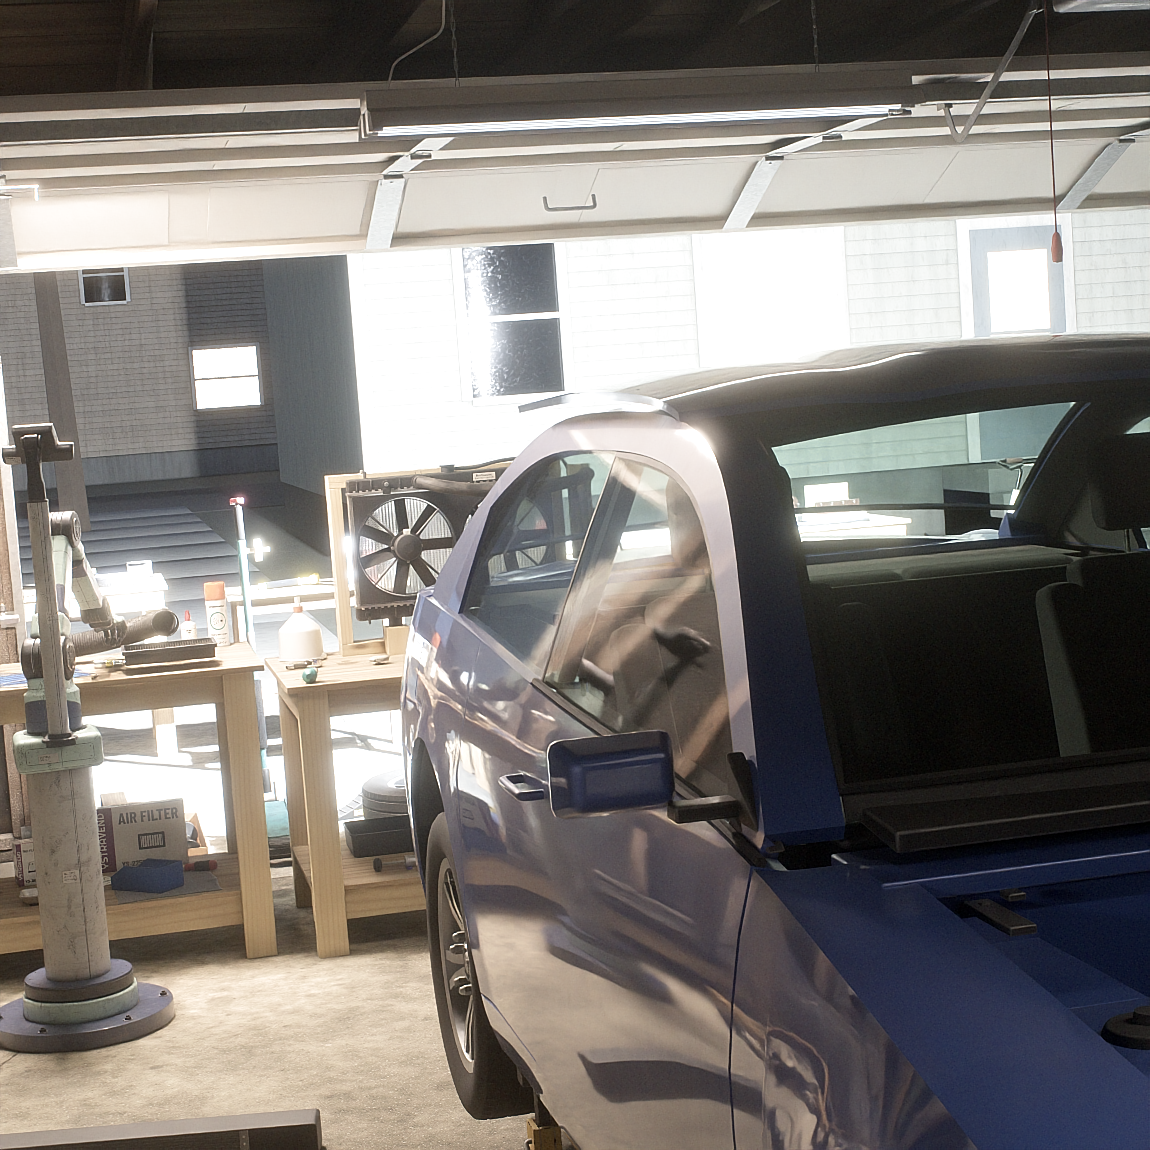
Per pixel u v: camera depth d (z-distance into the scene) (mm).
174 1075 5197
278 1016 5630
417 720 4475
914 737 4368
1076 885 2327
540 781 3315
